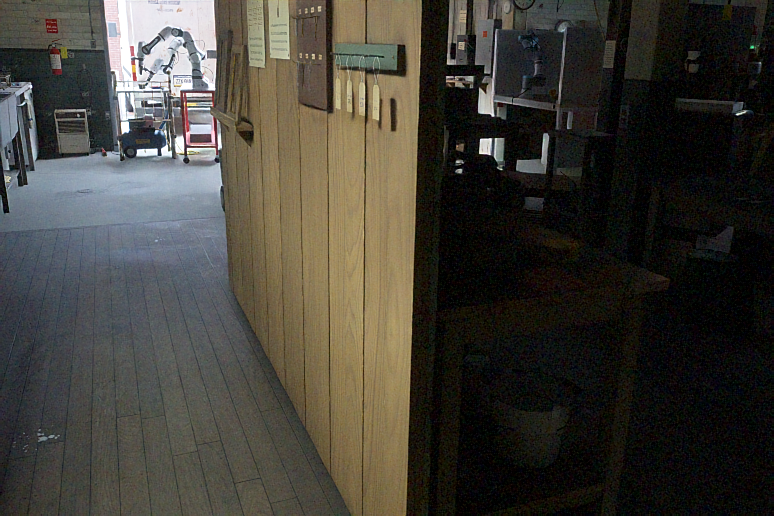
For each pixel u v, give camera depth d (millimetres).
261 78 2584
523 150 9461
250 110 2843
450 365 1573
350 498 1998
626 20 3455
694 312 3130
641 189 3270
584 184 3493
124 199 6035
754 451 2414
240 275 3492
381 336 1623
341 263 1864
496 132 5391
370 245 1634
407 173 1382
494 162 1619
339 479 2098
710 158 3748
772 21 9478
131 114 13038
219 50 3288
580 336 3352
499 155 7934
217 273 4153
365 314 1717
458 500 1804
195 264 4313
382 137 1495
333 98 1790
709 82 6298
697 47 6725
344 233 1814
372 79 1517
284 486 2168
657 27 3040
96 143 8550
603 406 1866
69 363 2959
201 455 2321
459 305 1510
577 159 6770
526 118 10648
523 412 1873
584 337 3341
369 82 1536
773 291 2710
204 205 5877
